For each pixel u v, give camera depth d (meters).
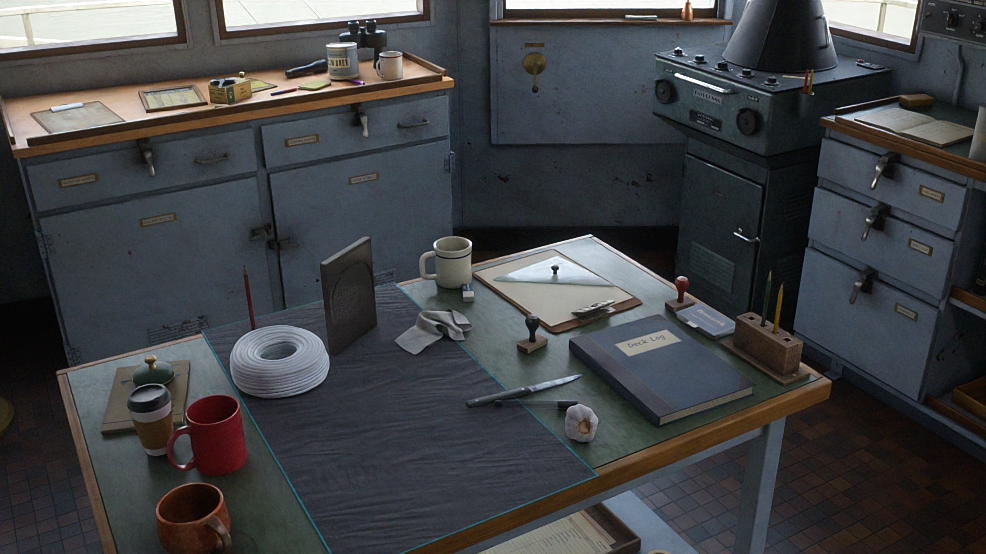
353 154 3.284
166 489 1.378
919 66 3.114
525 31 3.656
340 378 1.648
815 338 3.174
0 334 3.511
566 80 3.744
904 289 2.819
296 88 3.229
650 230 4.099
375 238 3.444
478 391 1.608
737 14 3.693
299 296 3.377
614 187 4.035
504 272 2.015
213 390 1.618
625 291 1.934
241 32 3.414
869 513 2.574
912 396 2.863
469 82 3.830
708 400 1.540
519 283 1.967
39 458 2.824
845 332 3.047
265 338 1.669
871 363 2.979
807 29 3.090
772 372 1.641
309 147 3.169
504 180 4.025
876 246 2.853
